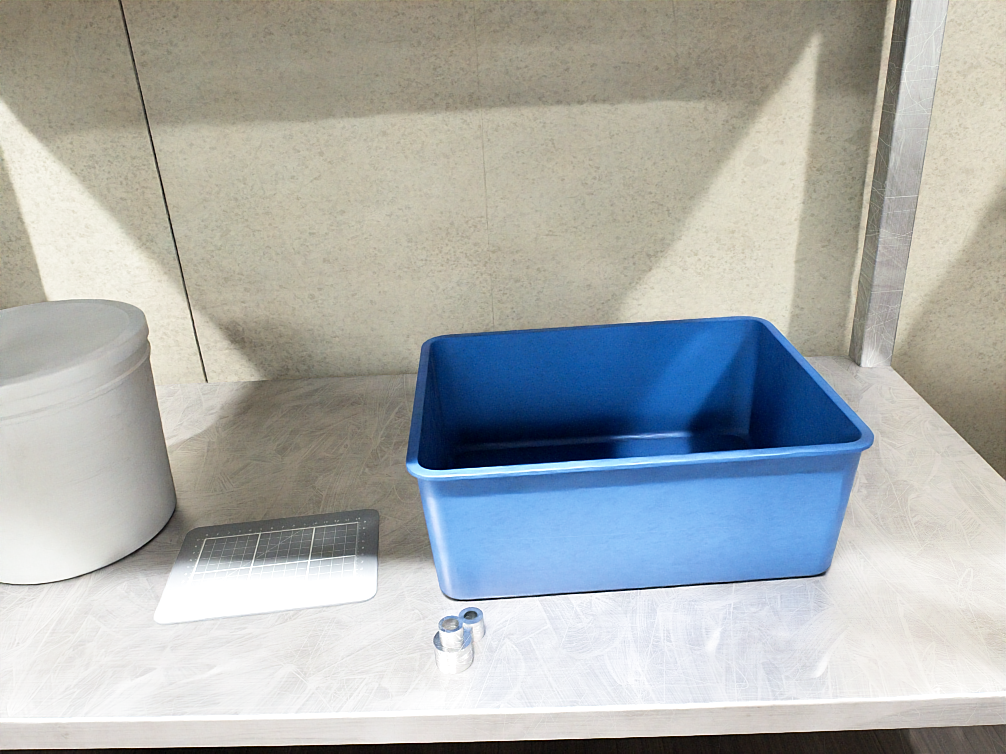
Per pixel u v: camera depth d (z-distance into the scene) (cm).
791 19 90.0
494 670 58.2
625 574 64.0
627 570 63.8
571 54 92.0
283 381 105.6
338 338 107.6
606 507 60.7
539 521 61.1
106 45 92.2
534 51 91.9
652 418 85.9
